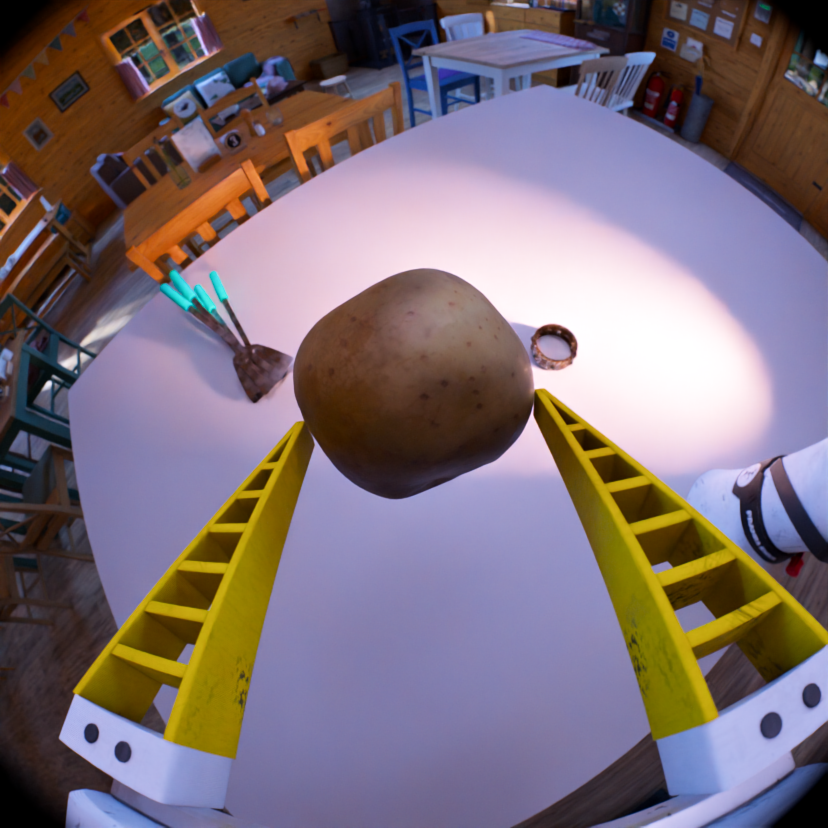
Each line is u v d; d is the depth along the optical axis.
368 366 0.084
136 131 2.548
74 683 1.090
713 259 0.506
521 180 0.644
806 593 0.774
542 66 1.307
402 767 0.312
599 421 0.442
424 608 0.395
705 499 0.344
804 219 1.454
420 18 2.867
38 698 1.031
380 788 0.300
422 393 0.084
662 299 0.492
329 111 1.128
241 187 0.725
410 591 0.405
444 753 0.315
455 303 0.087
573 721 0.305
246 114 1.065
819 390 0.374
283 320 0.591
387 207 0.664
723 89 1.321
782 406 0.387
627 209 0.578
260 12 2.207
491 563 0.403
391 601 0.404
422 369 0.083
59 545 1.440
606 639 0.340
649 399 0.439
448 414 0.089
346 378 0.086
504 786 0.281
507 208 0.614
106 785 0.796
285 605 0.418
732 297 0.471
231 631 0.059
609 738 0.283
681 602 0.053
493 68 1.256
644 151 0.656
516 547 0.405
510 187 0.638
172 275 0.540
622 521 0.062
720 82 1.291
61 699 1.041
